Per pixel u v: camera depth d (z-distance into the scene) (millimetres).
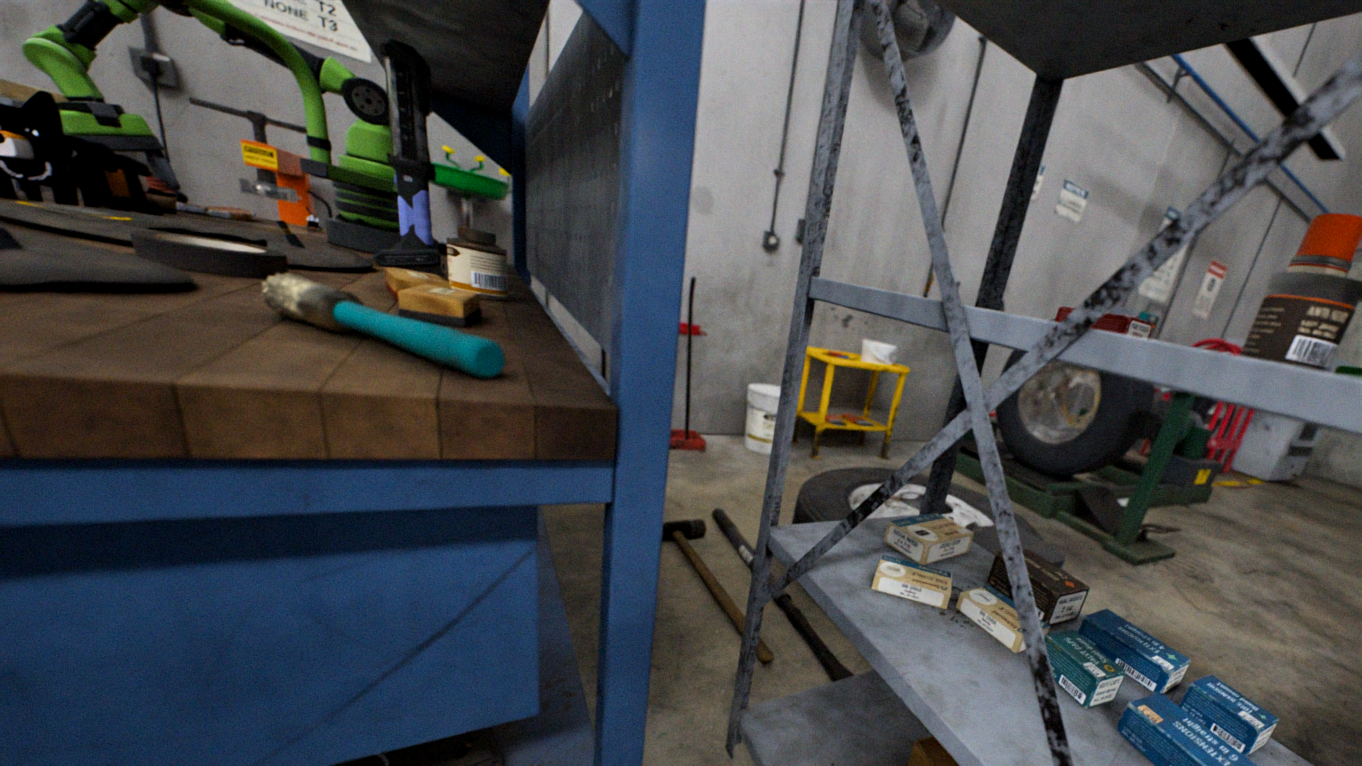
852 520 730
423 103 874
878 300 671
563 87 830
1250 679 1914
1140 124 4334
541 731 853
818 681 1420
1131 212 4708
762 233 2992
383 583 430
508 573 481
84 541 331
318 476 341
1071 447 3221
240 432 306
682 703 1249
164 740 391
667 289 411
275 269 604
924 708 626
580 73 700
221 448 304
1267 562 3294
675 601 1616
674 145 376
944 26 2891
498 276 816
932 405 4276
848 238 3295
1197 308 6005
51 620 336
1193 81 4485
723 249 2909
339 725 453
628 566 485
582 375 492
